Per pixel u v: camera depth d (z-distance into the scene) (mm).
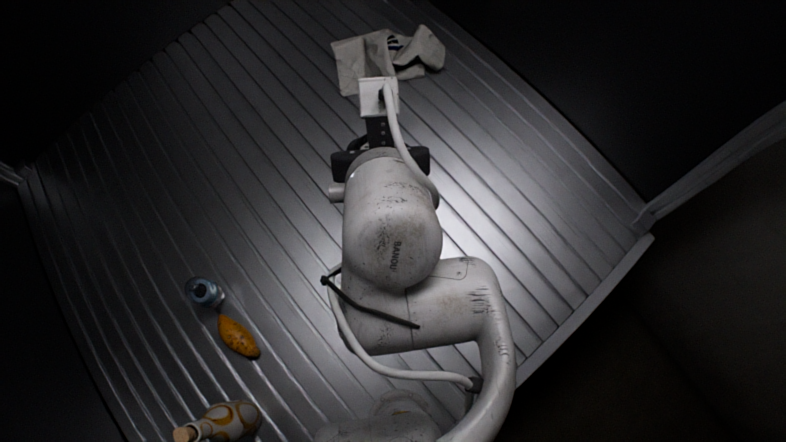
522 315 852
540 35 868
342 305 345
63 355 778
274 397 815
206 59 1077
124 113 1051
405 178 340
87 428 692
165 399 812
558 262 888
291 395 816
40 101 903
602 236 897
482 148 967
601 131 911
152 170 978
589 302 857
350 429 527
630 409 1438
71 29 832
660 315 1401
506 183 940
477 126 985
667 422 1407
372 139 404
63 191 973
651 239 893
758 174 719
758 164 707
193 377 827
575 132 976
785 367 951
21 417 569
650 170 844
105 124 1030
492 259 889
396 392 804
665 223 1105
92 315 870
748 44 478
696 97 616
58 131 1016
